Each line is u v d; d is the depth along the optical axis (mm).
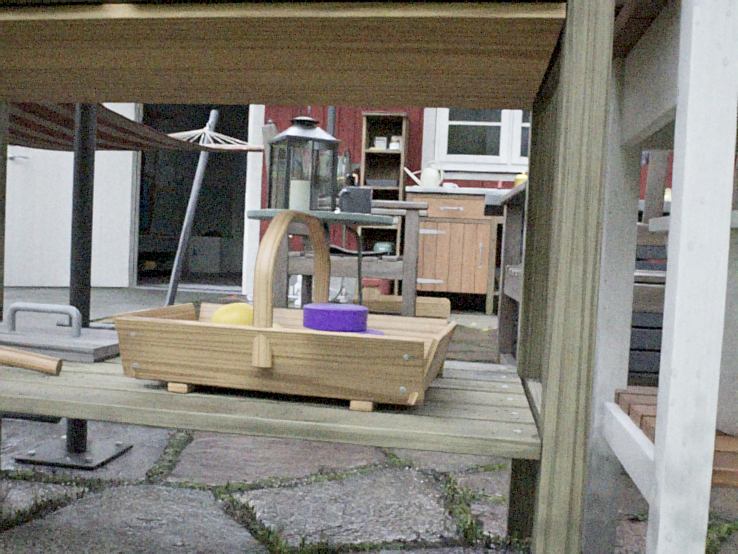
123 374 973
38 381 899
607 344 1095
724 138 675
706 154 678
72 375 946
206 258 9903
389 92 1095
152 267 8080
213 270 9895
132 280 6429
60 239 5918
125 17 776
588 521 1110
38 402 809
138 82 1101
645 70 928
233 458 1539
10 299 4765
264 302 815
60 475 1342
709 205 680
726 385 817
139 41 866
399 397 808
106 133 2428
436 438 744
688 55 685
